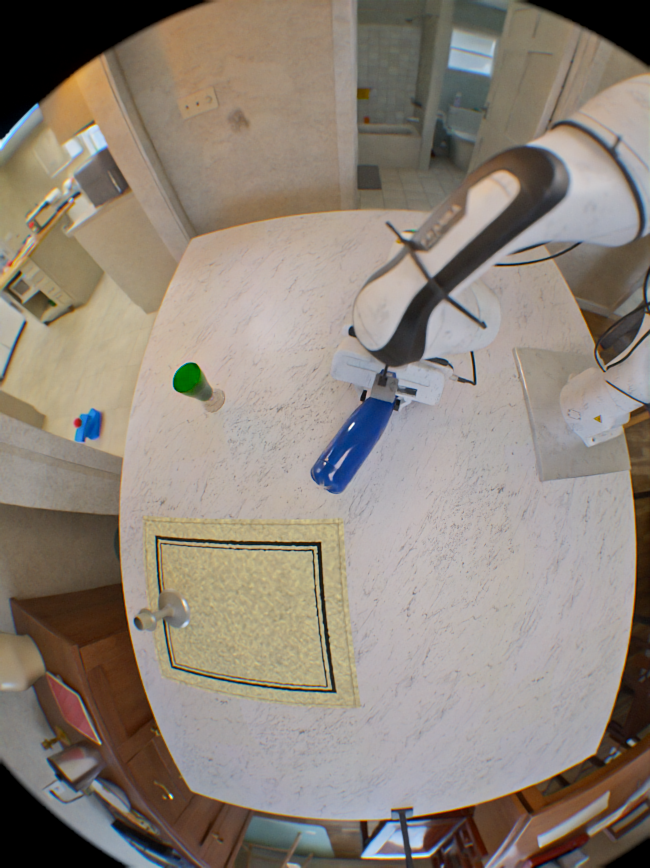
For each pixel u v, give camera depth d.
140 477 0.517
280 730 0.395
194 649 0.431
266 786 0.335
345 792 0.342
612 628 0.440
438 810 0.311
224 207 0.905
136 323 1.462
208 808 0.365
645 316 0.284
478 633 0.456
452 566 0.488
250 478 0.522
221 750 0.363
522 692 0.416
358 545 0.497
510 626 0.457
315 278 0.637
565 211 0.102
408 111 1.554
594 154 0.063
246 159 0.678
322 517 0.507
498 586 0.478
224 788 0.316
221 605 0.459
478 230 0.139
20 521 0.428
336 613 0.463
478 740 0.386
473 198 0.129
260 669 0.430
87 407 1.317
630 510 0.509
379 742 0.392
